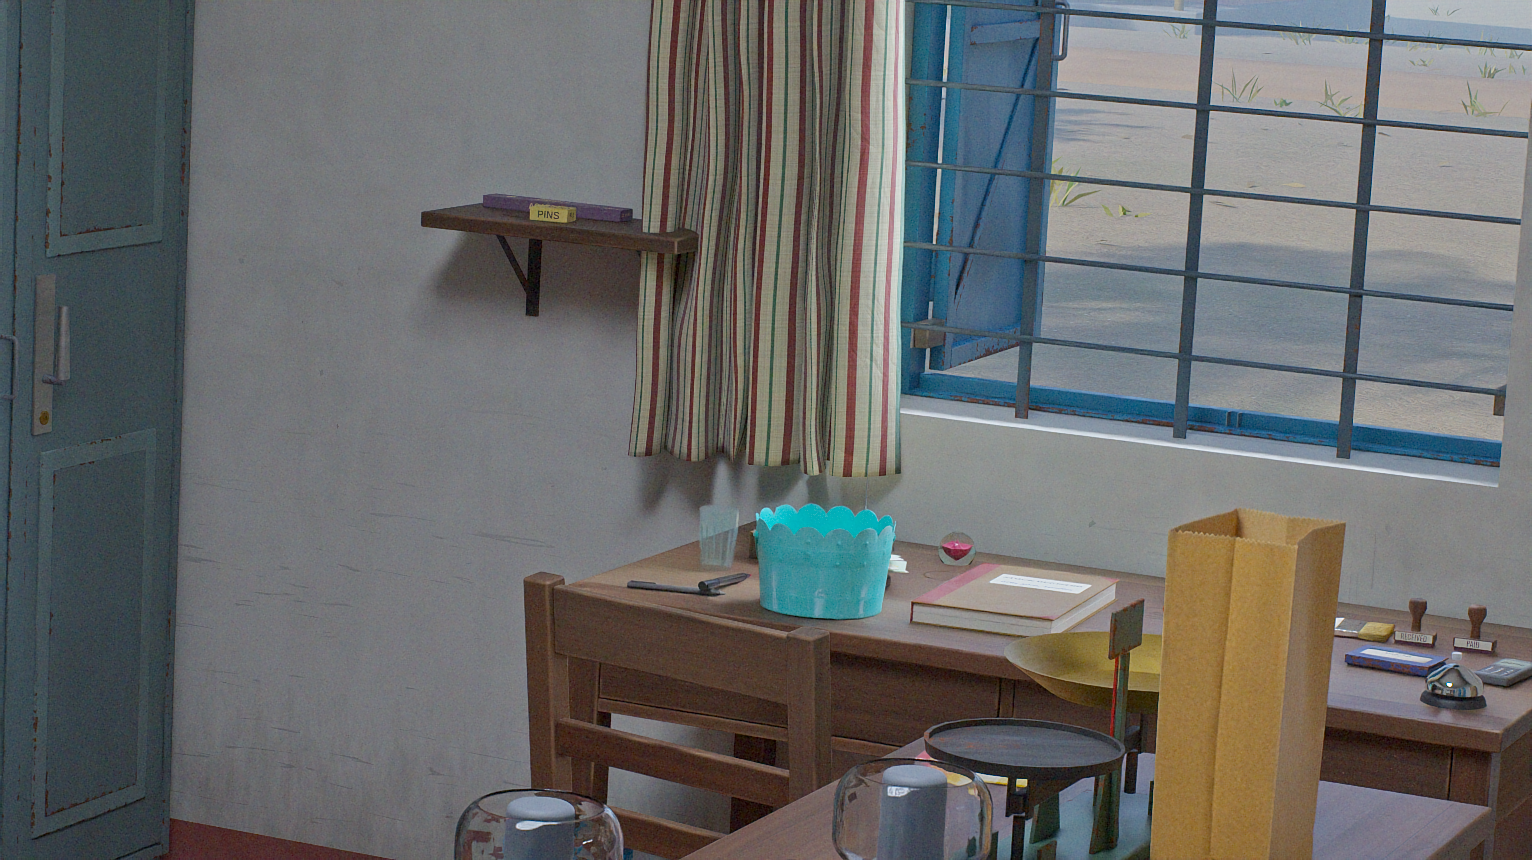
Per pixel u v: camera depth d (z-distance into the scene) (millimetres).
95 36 6044
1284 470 5688
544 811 3071
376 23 6228
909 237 6072
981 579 5520
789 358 5925
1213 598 3463
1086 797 3839
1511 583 5567
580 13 6075
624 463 6139
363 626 6376
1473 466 5725
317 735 6438
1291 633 3453
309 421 6371
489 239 6190
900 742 5281
